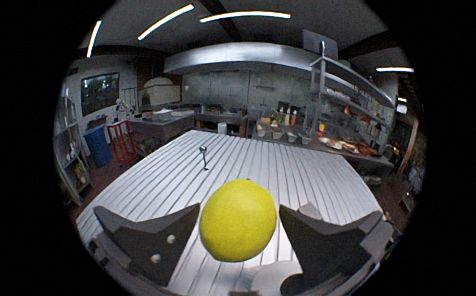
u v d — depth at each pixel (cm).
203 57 203.6
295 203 27.9
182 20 103.5
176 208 23.2
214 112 316.5
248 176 41.1
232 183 9.5
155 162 39.3
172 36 156.8
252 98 311.7
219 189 9.3
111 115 169.4
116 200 15.9
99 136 91.5
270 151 58.6
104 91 119.4
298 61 165.2
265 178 38.8
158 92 255.9
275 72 257.3
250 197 7.8
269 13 78.6
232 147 59.6
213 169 41.4
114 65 112.5
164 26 101.9
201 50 195.8
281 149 61.8
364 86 53.6
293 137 74.2
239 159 49.5
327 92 65.0
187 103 333.6
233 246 5.2
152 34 111.3
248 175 41.7
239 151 56.4
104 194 14.2
